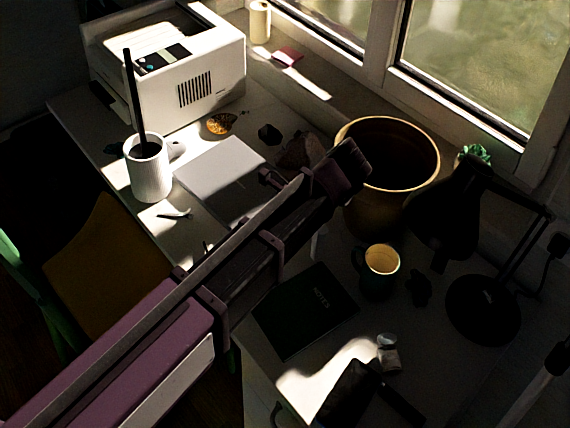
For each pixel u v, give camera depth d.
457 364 1.017
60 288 1.396
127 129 1.467
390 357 0.992
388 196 1.037
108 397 0.533
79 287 1.400
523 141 1.158
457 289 1.117
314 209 0.755
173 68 1.338
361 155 0.847
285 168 1.381
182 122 1.462
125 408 0.527
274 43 1.610
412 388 0.979
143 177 1.213
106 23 1.489
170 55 1.360
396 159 1.236
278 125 1.511
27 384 1.713
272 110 1.559
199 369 0.628
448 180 0.761
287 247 0.732
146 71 1.305
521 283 1.168
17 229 2.168
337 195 0.798
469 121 1.211
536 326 1.187
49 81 2.569
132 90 1.102
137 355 0.564
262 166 1.352
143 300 0.615
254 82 1.657
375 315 1.086
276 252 0.689
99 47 1.482
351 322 1.072
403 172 1.234
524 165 1.141
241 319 0.691
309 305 1.082
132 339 0.550
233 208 1.245
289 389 0.967
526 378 1.285
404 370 1.003
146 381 0.547
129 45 1.449
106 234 1.491
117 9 2.259
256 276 0.668
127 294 1.386
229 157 1.370
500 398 1.397
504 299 1.103
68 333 1.022
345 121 1.373
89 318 1.340
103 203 1.581
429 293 1.123
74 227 2.121
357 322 1.073
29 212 2.236
